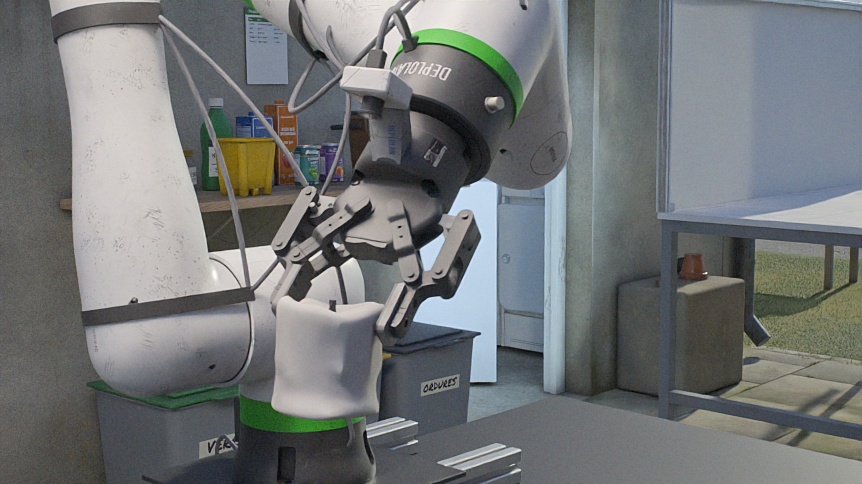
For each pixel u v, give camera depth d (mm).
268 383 1231
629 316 4743
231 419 2883
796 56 4484
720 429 4251
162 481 1281
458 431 1627
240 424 1285
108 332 1099
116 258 1095
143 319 1093
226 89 3290
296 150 3181
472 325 4852
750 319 5443
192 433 2798
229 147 2962
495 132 864
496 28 878
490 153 862
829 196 4390
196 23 3200
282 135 3302
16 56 2831
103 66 1111
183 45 3175
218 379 1171
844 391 4775
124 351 1095
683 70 3910
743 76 4202
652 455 1515
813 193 4520
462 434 1613
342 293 1157
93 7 1107
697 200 4040
